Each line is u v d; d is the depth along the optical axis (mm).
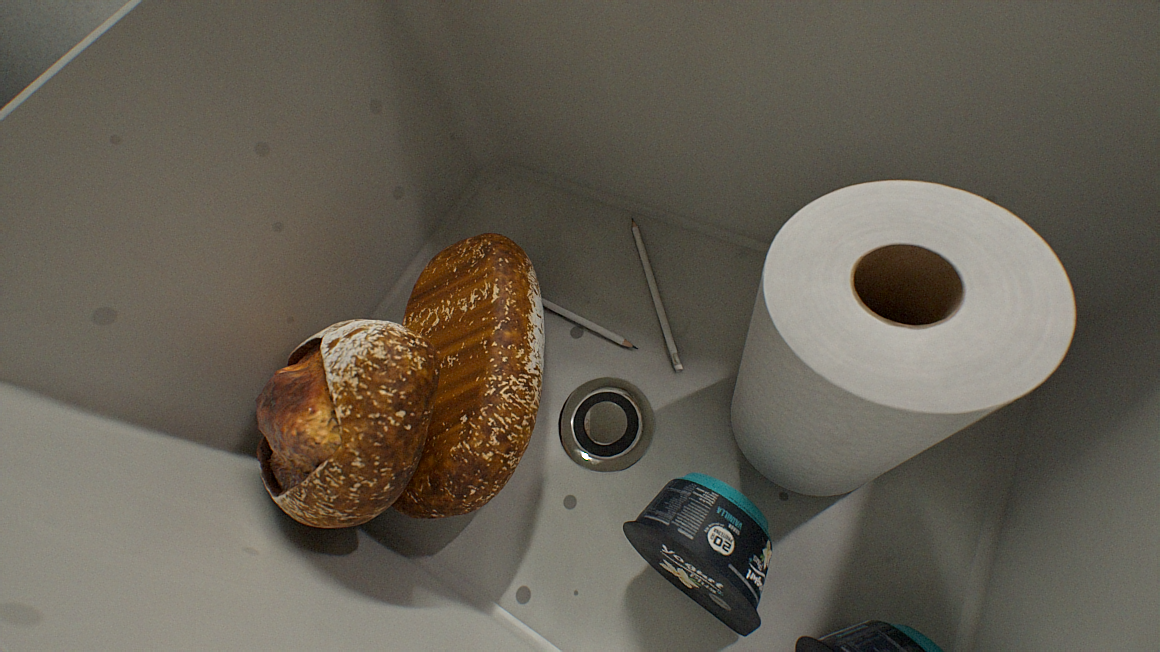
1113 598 266
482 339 414
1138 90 286
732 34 370
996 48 302
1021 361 220
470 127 600
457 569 441
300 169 453
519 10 446
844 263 253
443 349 436
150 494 314
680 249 546
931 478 410
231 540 310
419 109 537
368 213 526
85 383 375
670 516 348
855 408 236
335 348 330
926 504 403
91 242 352
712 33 376
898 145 376
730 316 501
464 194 632
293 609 271
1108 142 313
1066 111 311
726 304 507
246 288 448
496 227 606
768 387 295
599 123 506
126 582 223
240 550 304
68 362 364
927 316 272
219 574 267
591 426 473
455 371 415
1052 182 347
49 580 200
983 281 238
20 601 182
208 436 457
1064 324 223
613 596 411
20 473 262
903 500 407
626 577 415
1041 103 314
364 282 550
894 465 323
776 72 376
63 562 214
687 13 374
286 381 357
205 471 397
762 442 369
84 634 183
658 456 453
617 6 397
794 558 401
